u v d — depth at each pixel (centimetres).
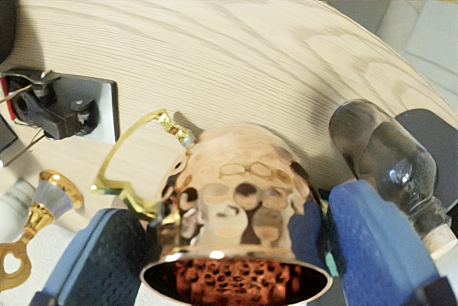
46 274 22.1
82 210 22.7
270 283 10.9
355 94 11.5
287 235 5.9
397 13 69.4
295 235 6.1
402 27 72.9
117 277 6.9
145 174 17.5
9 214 17.1
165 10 9.8
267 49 10.7
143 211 7.0
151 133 14.8
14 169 20.0
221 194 6.8
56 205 17.9
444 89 54.1
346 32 9.4
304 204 7.0
